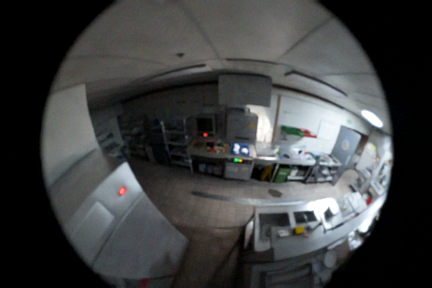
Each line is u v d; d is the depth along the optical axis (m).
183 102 2.828
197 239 1.432
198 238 1.453
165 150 3.189
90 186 0.225
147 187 2.509
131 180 0.472
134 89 1.710
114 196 0.332
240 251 1.190
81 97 0.306
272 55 0.582
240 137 2.133
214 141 3.019
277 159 2.249
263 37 0.352
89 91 0.506
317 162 2.033
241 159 2.439
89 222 0.130
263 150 2.670
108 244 0.167
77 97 0.261
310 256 0.375
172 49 0.516
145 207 0.553
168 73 1.127
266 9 0.124
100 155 0.476
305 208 1.041
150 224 0.565
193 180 2.915
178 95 2.750
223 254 1.162
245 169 2.560
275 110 2.385
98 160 0.417
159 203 2.103
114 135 3.179
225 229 1.638
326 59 0.266
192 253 1.159
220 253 1.182
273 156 2.388
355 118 1.359
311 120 2.173
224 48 0.587
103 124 2.523
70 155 0.265
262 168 3.310
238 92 1.625
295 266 0.338
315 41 0.179
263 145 2.764
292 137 2.586
